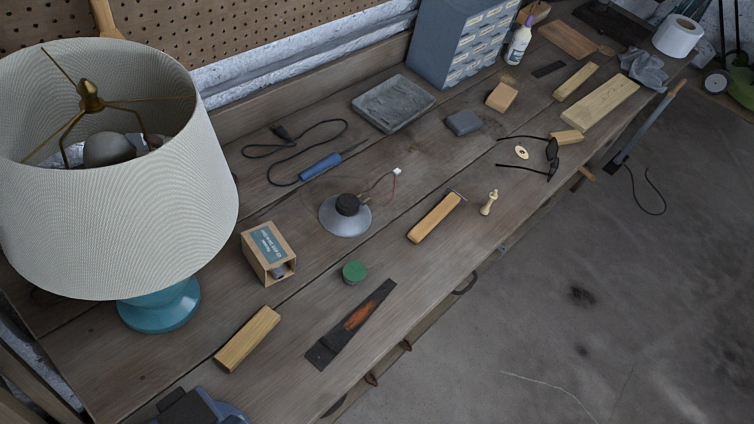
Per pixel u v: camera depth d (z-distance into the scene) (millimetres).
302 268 1007
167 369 831
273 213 1077
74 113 685
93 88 525
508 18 1509
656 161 3031
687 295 2397
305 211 1099
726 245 2686
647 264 2469
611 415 1921
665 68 1891
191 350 859
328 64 1288
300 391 855
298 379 867
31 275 582
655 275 2434
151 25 828
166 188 543
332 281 1003
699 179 3010
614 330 2175
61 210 500
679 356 2163
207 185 606
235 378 845
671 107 3471
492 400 1856
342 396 971
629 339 2162
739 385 2136
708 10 4025
